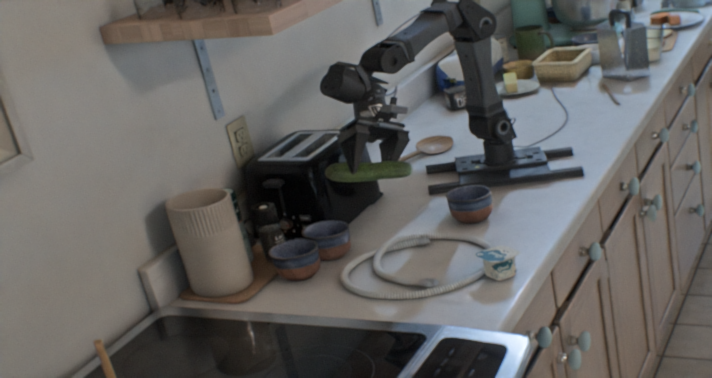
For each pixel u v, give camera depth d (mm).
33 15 1712
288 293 1974
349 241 2081
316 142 2262
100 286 1864
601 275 2385
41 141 1732
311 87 2514
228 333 1833
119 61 1900
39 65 1725
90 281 1841
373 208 2320
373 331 1763
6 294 1669
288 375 1666
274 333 1808
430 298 1870
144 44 1962
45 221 1743
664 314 3045
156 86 1995
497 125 2300
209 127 2149
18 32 1684
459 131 2747
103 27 1844
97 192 1854
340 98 2030
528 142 2586
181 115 2065
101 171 1862
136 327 1909
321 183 2131
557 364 2091
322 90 2037
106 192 1875
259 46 2310
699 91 3476
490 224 2143
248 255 2109
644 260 2777
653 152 2959
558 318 2124
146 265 1968
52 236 1758
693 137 3389
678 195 3179
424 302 1859
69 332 1797
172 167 2042
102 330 1871
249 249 2111
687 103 3287
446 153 2597
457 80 3018
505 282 1887
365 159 2293
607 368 2482
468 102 2314
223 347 1786
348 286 1941
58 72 1764
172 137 2041
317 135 2286
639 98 2790
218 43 2172
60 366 1779
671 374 3026
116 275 1902
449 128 2783
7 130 1640
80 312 1820
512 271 1893
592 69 3121
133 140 1938
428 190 2346
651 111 2730
